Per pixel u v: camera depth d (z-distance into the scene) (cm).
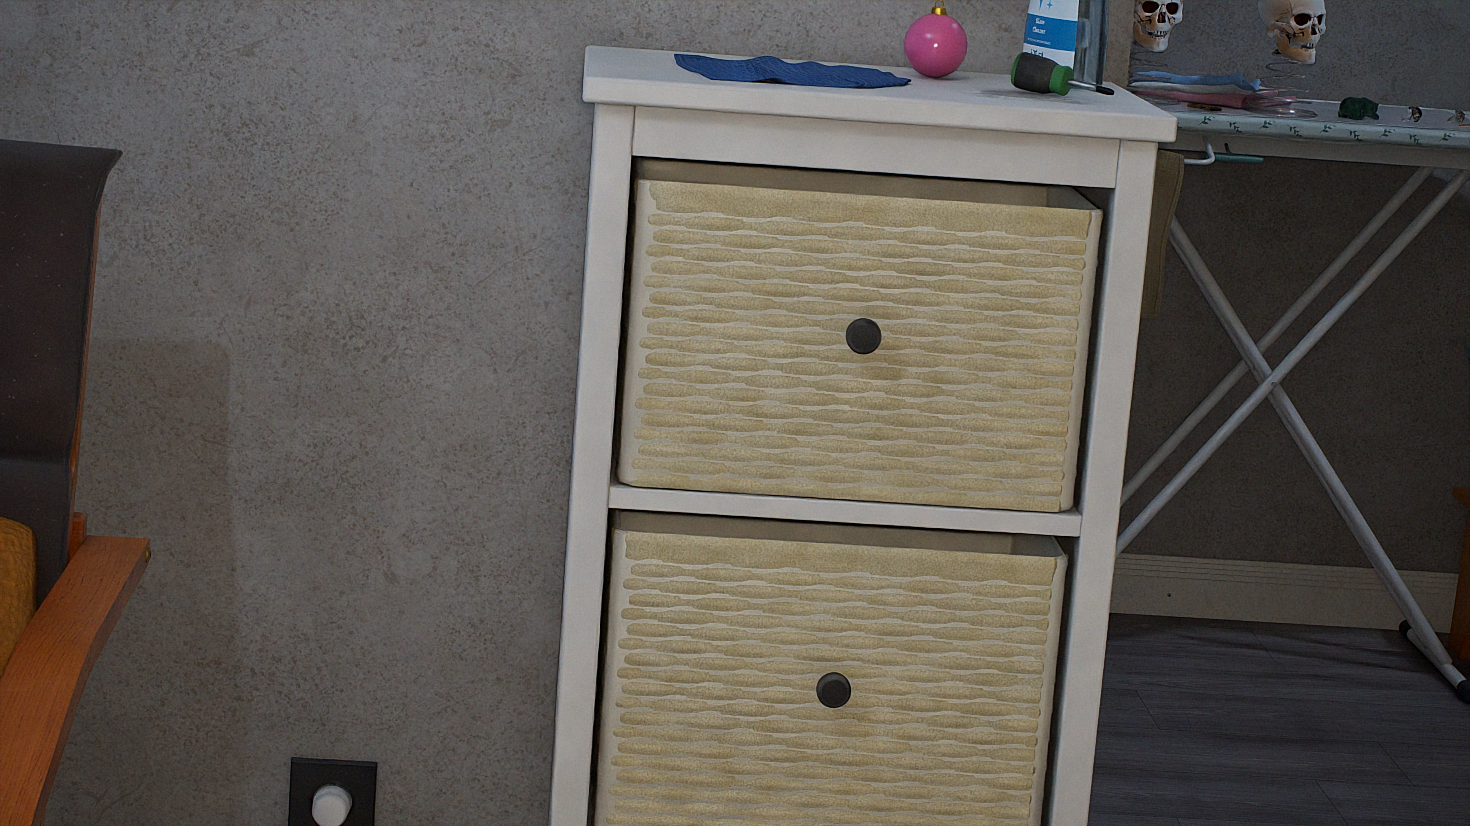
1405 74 470.6
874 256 244.7
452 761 285.1
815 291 245.1
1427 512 486.0
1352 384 480.9
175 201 272.7
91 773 283.9
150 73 270.2
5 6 268.3
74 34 269.1
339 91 271.2
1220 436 447.3
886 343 246.0
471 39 270.7
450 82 271.5
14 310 238.5
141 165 271.9
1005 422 248.1
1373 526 486.1
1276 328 461.0
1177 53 468.3
